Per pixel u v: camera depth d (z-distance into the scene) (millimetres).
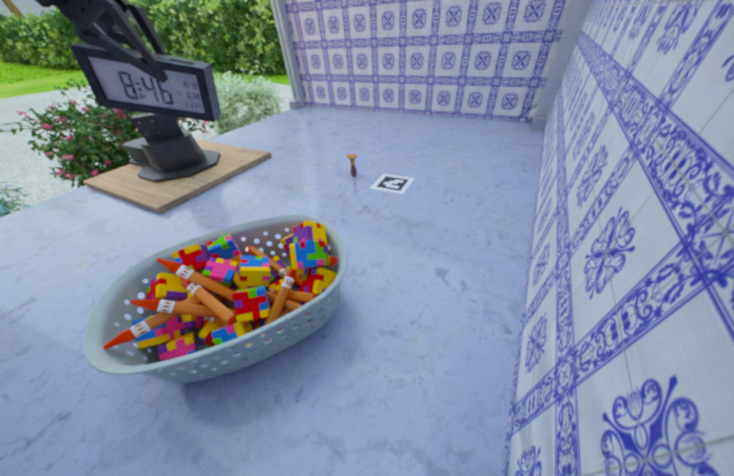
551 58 806
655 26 203
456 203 558
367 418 264
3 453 257
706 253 92
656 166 140
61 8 265
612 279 148
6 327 373
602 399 123
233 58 9836
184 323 318
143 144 663
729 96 105
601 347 137
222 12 8673
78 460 250
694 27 147
